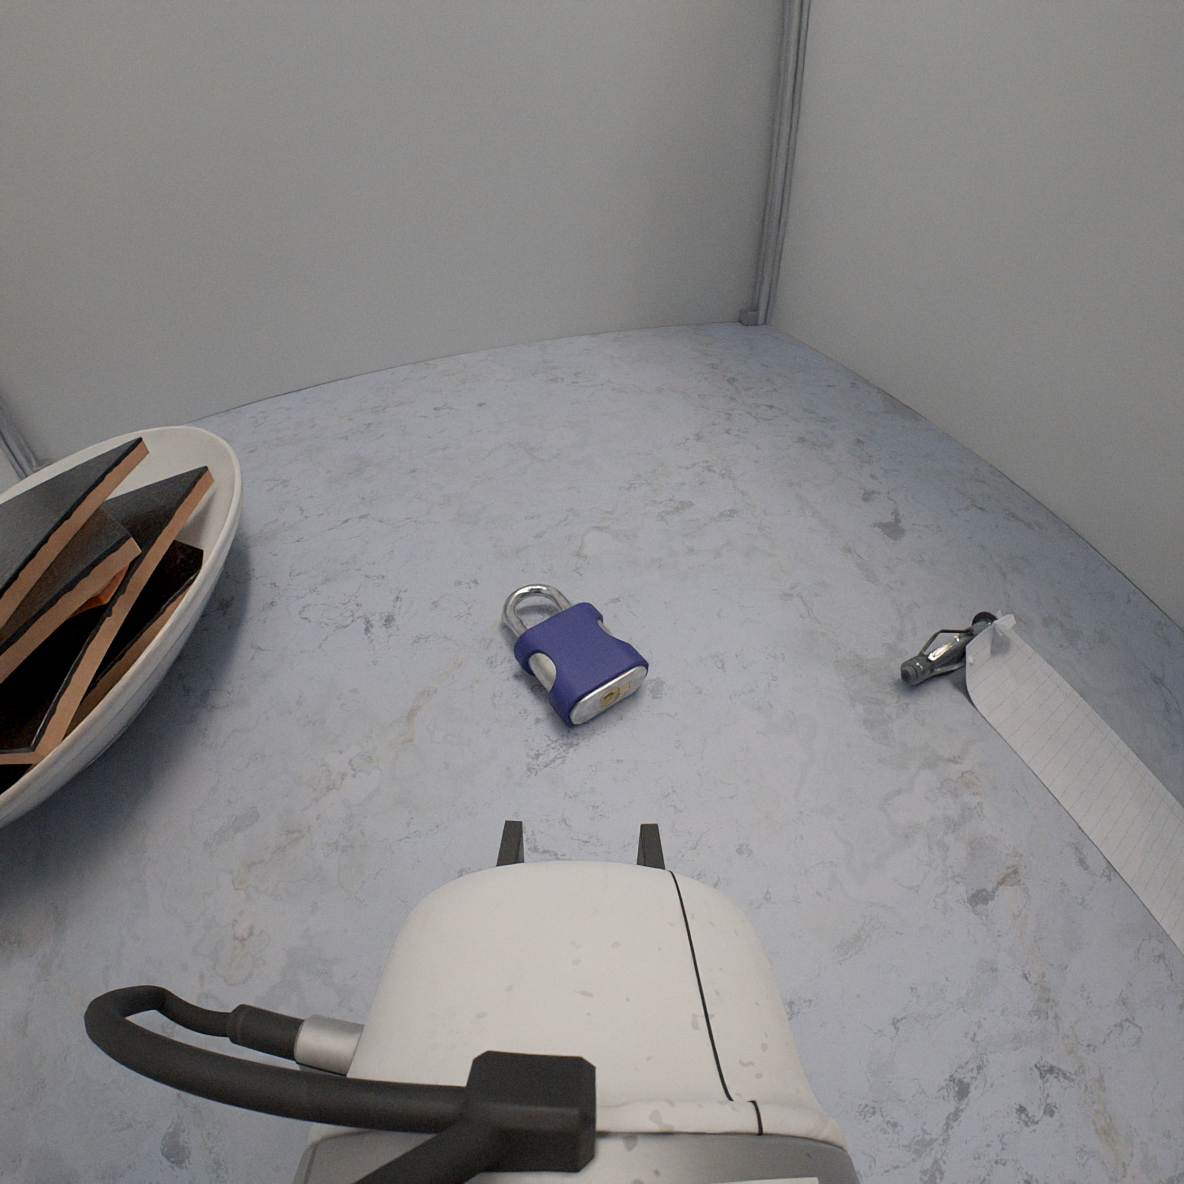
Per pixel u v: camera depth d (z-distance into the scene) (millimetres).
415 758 211
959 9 236
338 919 160
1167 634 249
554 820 194
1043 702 221
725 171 489
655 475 363
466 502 341
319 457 390
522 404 445
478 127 388
